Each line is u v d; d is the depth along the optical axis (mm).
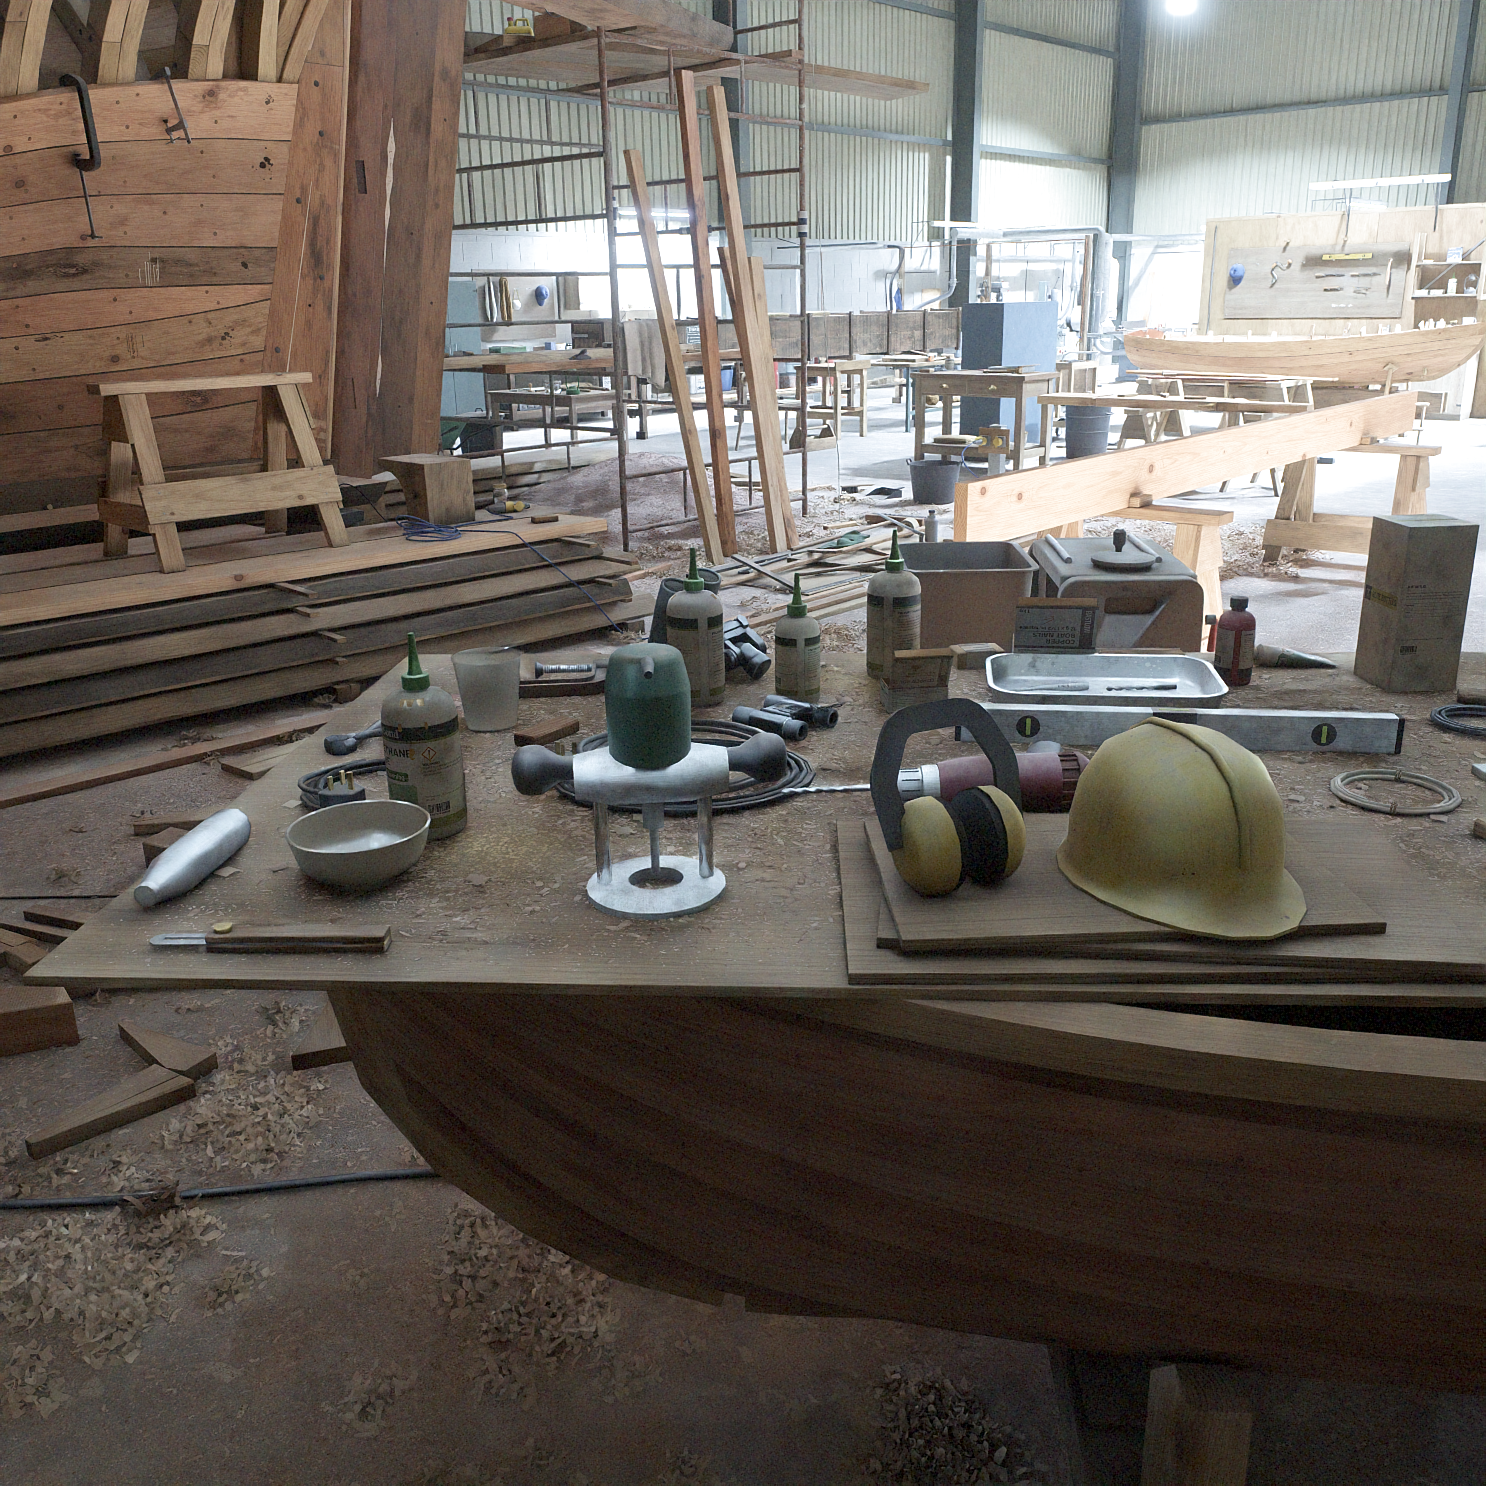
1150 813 1280
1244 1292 1345
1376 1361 1441
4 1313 2173
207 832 1512
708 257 8266
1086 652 2185
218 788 4547
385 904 1429
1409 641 2076
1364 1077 1116
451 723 1576
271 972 1291
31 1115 2720
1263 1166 1204
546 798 1727
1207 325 17727
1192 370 14633
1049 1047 1193
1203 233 26979
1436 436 14174
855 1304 1725
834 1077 1350
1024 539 8515
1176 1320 1441
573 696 2165
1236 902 1273
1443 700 2055
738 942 1331
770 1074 1392
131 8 6006
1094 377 14460
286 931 1333
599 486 9802
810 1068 1360
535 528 6332
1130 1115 1222
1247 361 14046
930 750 1876
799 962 1289
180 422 7113
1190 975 1231
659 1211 1716
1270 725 1836
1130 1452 1760
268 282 7324
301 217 7396
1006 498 4771
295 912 1416
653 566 8158
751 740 1409
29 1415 1983
